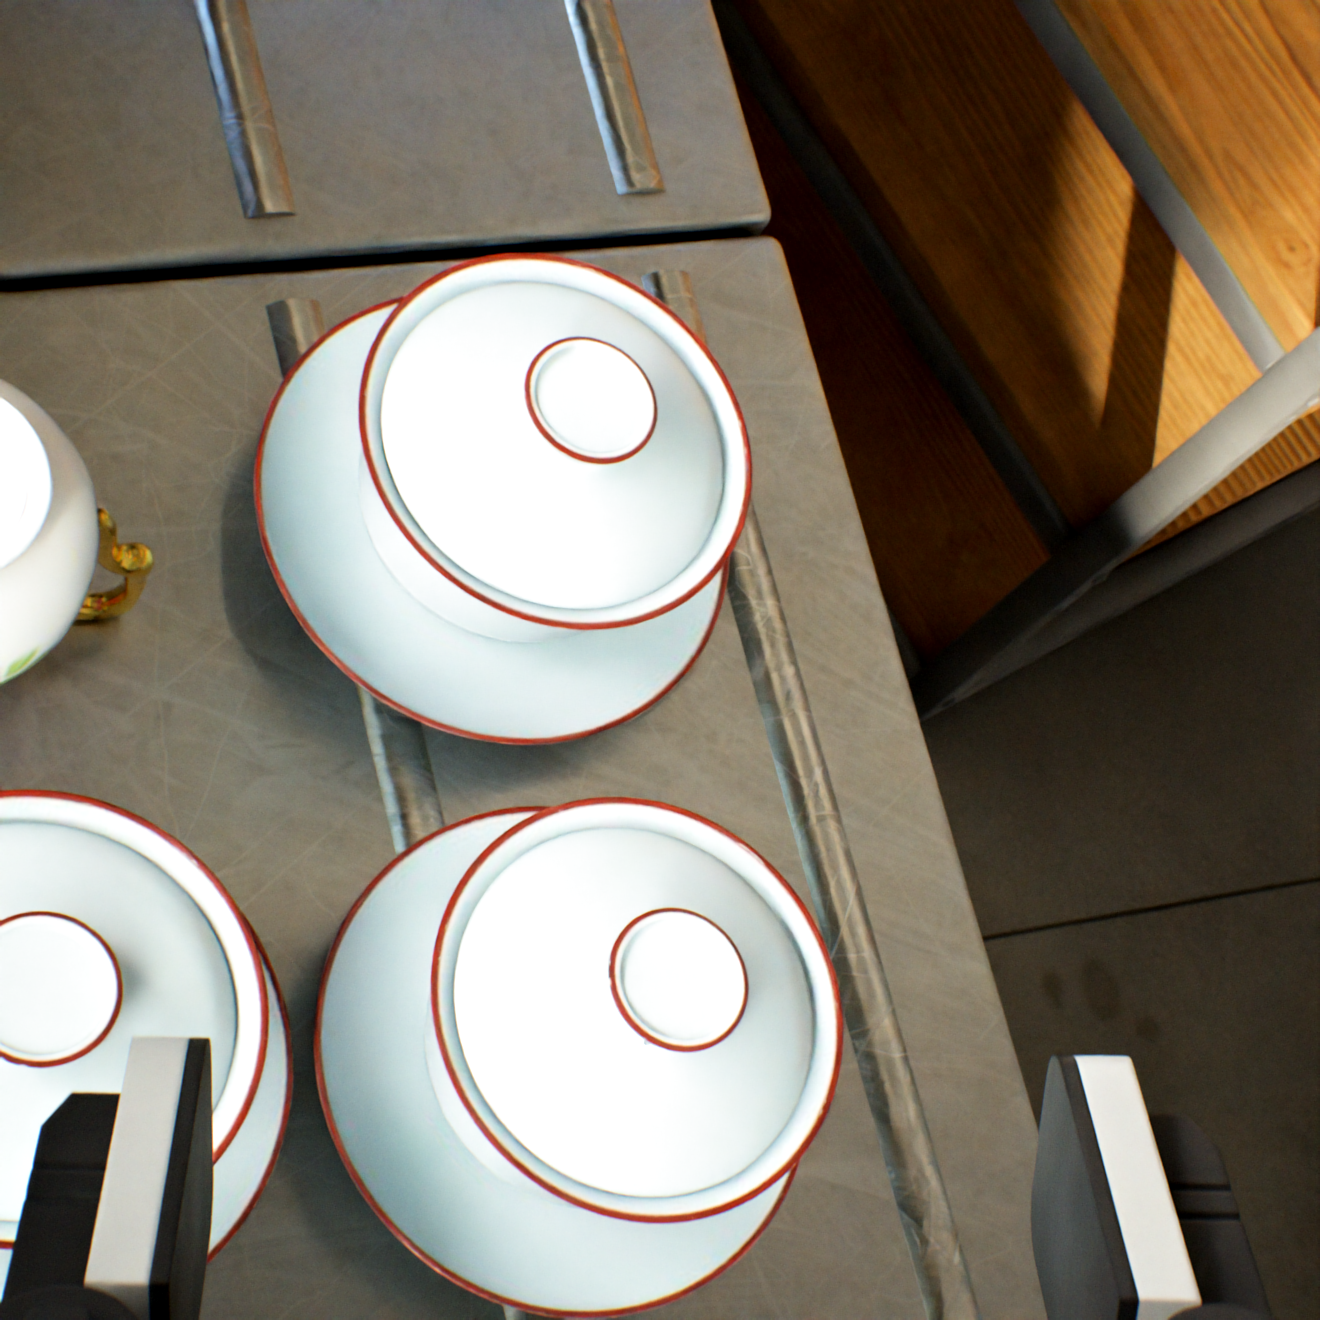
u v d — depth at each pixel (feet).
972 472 6.000
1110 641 6.224
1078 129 5.573
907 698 2.774
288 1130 2.446
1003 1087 2.668
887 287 5.455
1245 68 4.790
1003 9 5.613
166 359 2.646
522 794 2.614
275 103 2.771
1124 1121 0.911
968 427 5.436
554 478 2.446
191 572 2.585
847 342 6.010
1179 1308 0.842
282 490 2.580
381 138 2.794
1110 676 6.195
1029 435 5.333
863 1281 2.562
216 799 2.523
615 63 2.897
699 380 2.580
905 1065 2.637
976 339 5.342
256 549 2.612
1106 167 5.564
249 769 2.541
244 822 2.524
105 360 2.627
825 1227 2.568
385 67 2.822
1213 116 4.734
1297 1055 6.031
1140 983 5.971
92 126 2.701
